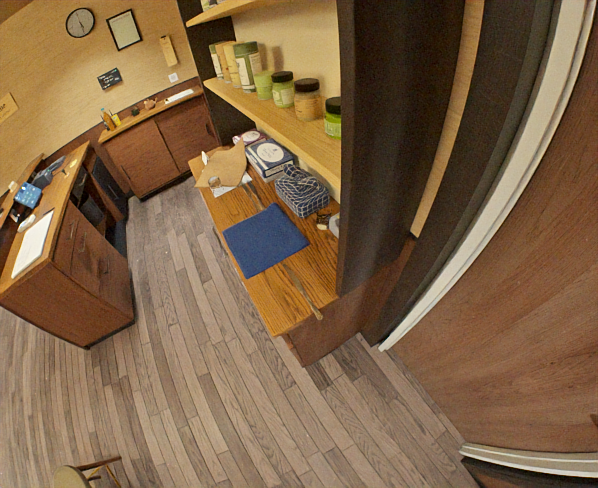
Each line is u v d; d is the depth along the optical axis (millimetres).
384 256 577
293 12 477
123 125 1831
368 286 719
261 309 613
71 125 1683
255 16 629
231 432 1039
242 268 696
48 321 1026
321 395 1139
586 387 216
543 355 345
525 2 118
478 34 201
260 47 725
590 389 204
